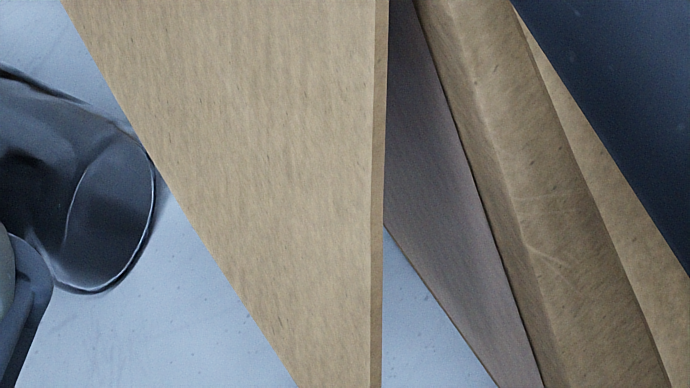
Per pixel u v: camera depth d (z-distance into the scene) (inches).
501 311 15.48
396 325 18.72
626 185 11.99
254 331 19.18
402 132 15.27
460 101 12.72
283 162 13.46
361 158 12.21
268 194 13.93
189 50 14.53
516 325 15.19
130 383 19.33
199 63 14.42
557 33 9.33
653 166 9.44
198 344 19.31
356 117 12.09
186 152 15.33
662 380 15.29
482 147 12.86
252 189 14.21
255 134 13.79
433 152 14.50
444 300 17.90
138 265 20.03
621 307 14.41
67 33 21.98
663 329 12.46
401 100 14.57
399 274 19.00
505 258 14.23
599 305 14.23
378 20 11.45
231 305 19.42
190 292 19.66
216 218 15.14
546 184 13.10
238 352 19.12
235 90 13.89
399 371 18.45
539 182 13.04
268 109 13.40
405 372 18.43
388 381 18.43
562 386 14.88
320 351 13.95
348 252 12.88
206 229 15.44
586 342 14.40
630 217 12.08
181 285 19.73
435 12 12.00
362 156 12.19
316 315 13.81
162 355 19.38
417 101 14.00
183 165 15.49
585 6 9.10
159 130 15.79
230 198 14.71
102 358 19.58
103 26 16.39
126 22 15.77
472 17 11.81
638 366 14.99
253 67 13.43
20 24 22.29
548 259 13.57
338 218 12.85
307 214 13.35
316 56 12.38
